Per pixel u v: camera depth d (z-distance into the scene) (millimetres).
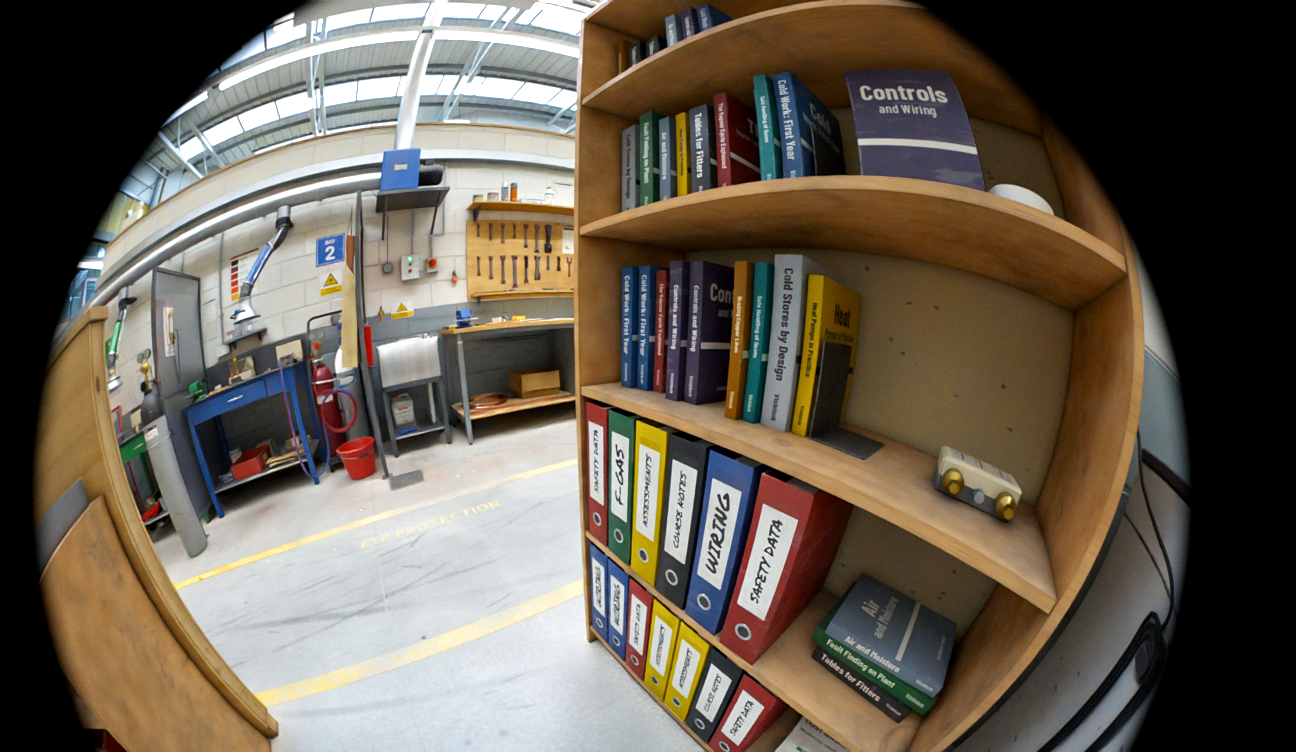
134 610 208
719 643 577
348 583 1253
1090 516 106
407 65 2914
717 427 488
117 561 183
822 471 363
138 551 256
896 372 451
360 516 1730
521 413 3451
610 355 734
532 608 1225
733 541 501
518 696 905
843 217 294
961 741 384
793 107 239
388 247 2155
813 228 373
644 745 780
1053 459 233
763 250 571
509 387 3193
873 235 318
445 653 1017
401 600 1208
